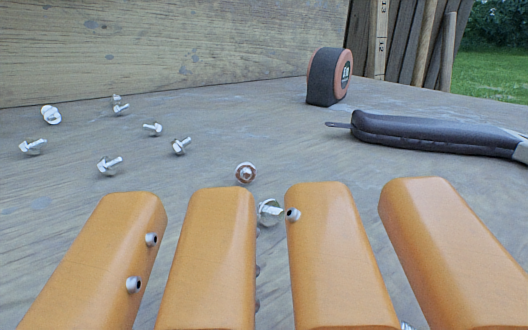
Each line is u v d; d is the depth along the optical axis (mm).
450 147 217
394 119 230
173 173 181
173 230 132
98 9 312
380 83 499
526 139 209
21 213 140
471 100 400
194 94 376
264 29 451
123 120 272
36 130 241
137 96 359
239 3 410
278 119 290
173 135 240
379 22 605
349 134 257
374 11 601
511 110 355
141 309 95
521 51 12614
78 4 300
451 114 330
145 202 58
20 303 96
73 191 158
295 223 51
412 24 865
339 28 554
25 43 286
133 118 279
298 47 508
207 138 237
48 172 177
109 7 317
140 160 196
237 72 449
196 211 54
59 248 119
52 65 305
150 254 54
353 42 729
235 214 52
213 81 429
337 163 202
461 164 207
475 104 379
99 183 167
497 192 173
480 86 5490
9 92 292
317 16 509
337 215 50
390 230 55
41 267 110
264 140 237
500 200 165
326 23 528
